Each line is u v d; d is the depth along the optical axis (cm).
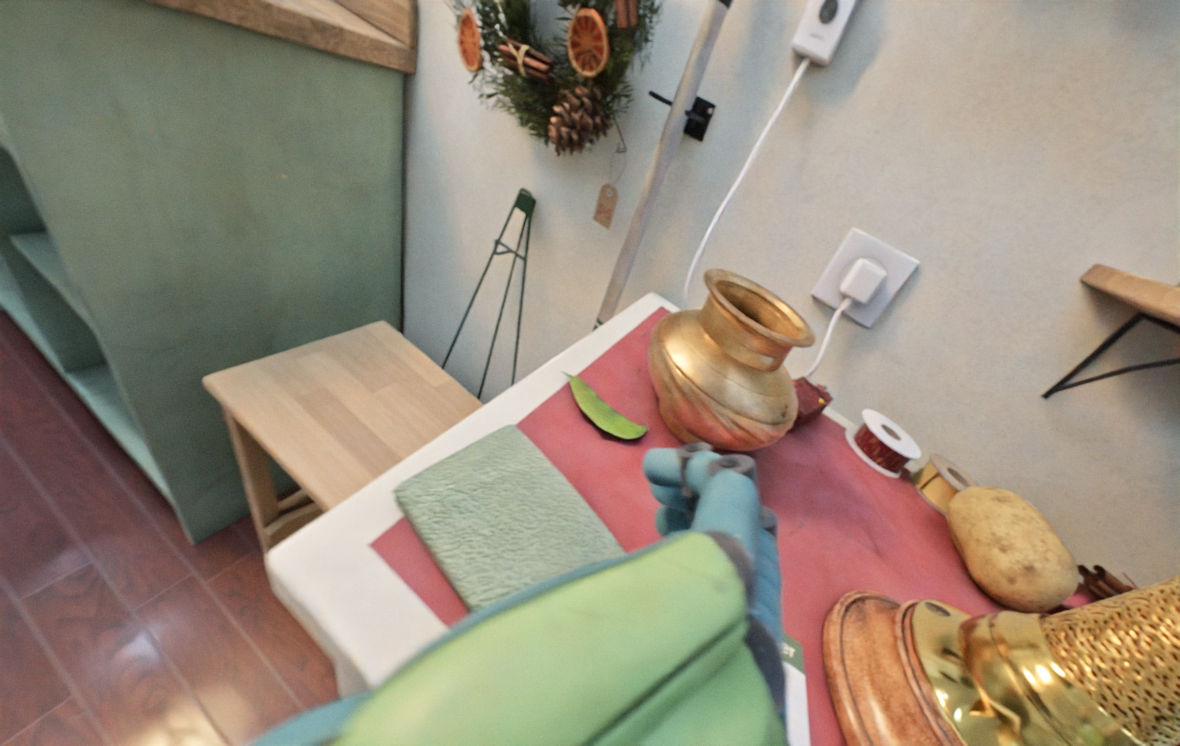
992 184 40.5
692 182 54.0
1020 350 43.9
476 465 22.6
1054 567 31.9
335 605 17.3
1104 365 41.3
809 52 42.0
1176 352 38.7
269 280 66.1
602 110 51.3
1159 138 35.0
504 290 77.8
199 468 70.9
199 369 63.5
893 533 37.6
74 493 76.3
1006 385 45.5
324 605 17.2
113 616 66.7
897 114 42.0
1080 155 37.3
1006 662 19.1
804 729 21.2
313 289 73.2
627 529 26.1
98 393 80.2
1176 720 15.7
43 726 56.8
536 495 22.4
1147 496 43.2
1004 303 43.2
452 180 74.6
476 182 72.0
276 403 54.0
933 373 48.3
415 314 94.5
